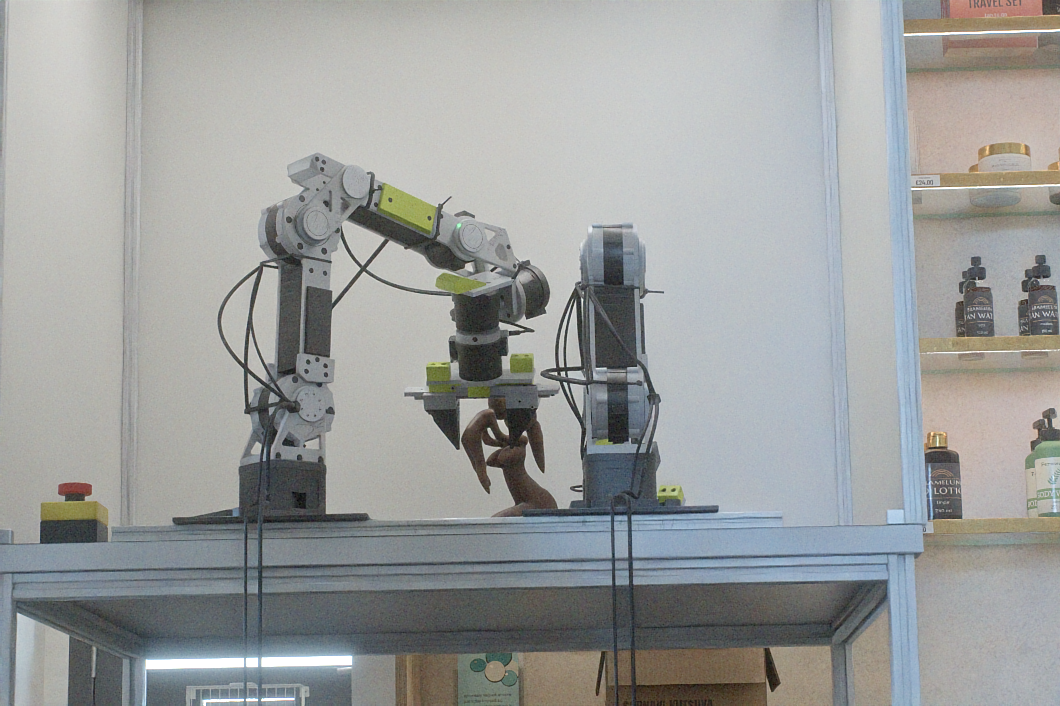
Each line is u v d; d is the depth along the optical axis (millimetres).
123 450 3914
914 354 3017
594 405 3102
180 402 3946
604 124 4007
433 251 3336
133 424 3921
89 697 7569
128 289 3964
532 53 4035
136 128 4014
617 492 3064
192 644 3832
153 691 7570
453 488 3903
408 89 4031
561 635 3813
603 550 2985
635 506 2997
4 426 3167
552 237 3975
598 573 2997
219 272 3984
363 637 3823
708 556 2980
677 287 3952
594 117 4010
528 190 3991
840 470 3866
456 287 3296
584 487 3110
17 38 3288
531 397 3363
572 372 3932
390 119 4022
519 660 4114
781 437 3900
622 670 3998
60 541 3047
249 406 3151
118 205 3937
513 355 3384
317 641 3825
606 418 3104
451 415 3395
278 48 4052
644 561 2990
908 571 2977
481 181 3997
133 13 4056
